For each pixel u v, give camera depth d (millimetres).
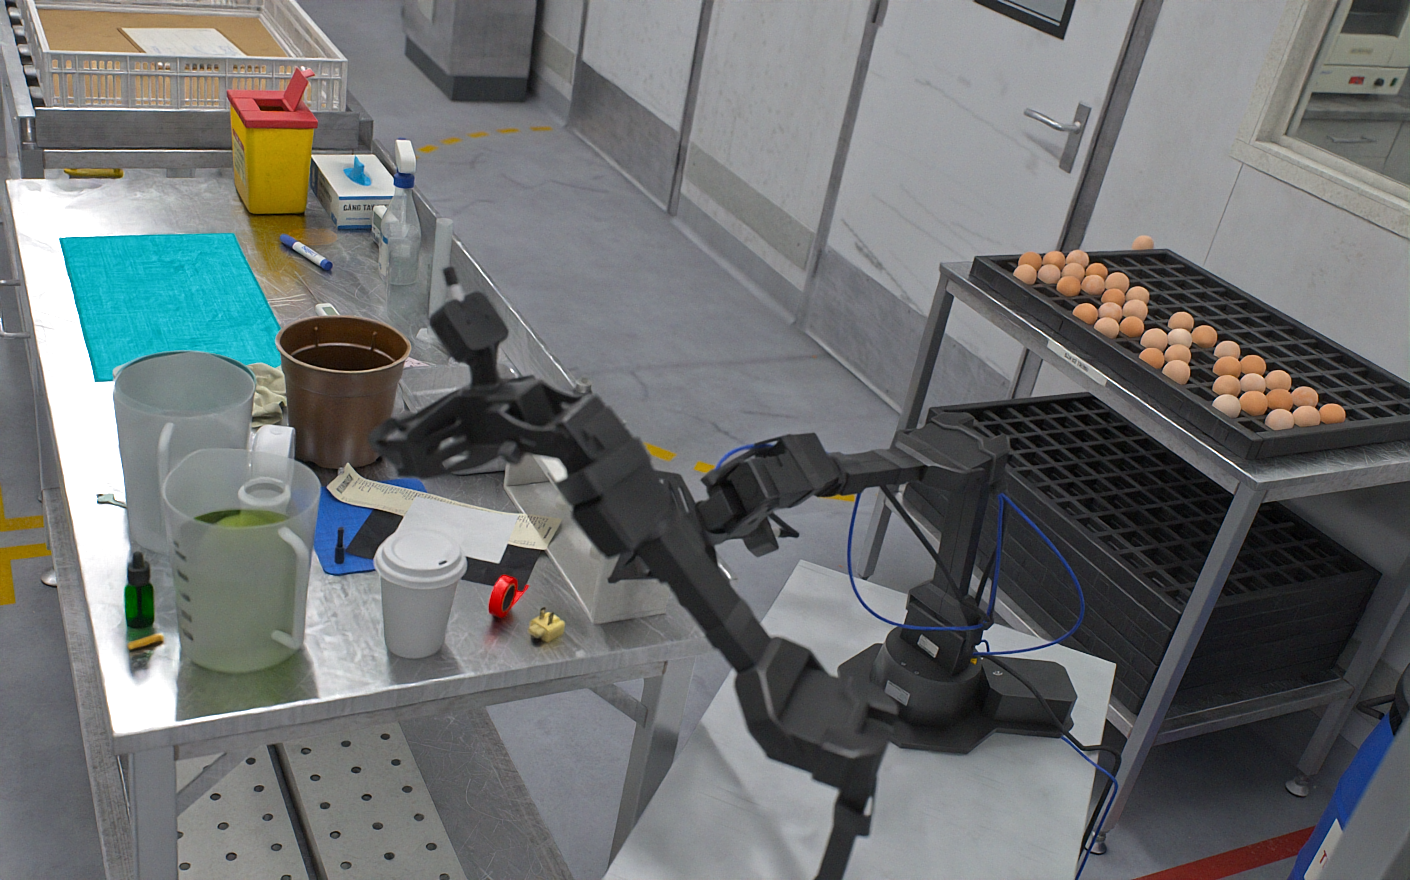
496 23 6052
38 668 2623
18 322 3796
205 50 3178
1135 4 3140
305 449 1772
